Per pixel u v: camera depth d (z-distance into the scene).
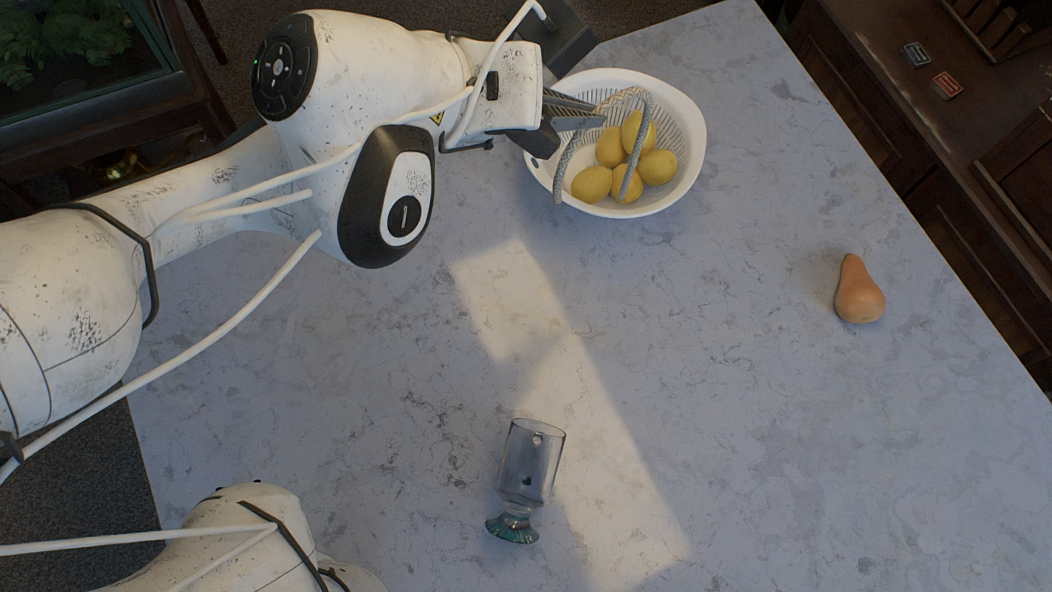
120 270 0.408
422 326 1.055
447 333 1.052
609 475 0.986
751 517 0.973
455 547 0.941
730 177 1.178
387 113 0.495
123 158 1.658
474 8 2.304
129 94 1.324
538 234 1.121
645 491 0.980
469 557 0.937
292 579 0.579
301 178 0.497
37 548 0.428
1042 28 1.362
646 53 1.268
